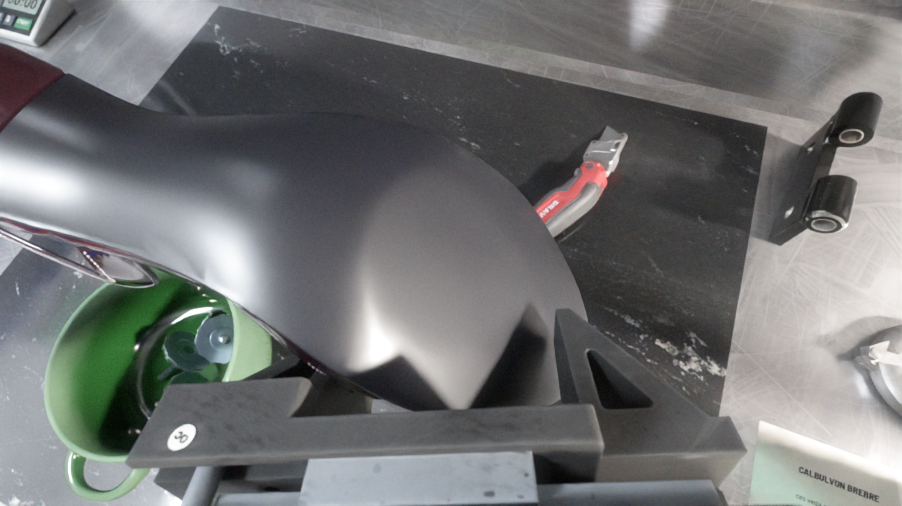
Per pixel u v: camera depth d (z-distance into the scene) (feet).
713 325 1.073
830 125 1.113
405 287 0.329
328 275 0.297
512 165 1.311
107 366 1.077
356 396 0.378
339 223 0.307
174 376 1.023
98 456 0.865
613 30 1.257
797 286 1.094
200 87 1.566
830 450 0.949
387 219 0.329
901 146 1.209
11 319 1.267
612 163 1.201
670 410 0.318
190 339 1.111
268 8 1.693
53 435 1.122
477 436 0.237
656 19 1.182
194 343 1.114
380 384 0.307
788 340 1.046
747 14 1.085
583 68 1.404
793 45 1.108
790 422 0.978
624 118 1.339
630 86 1.378
